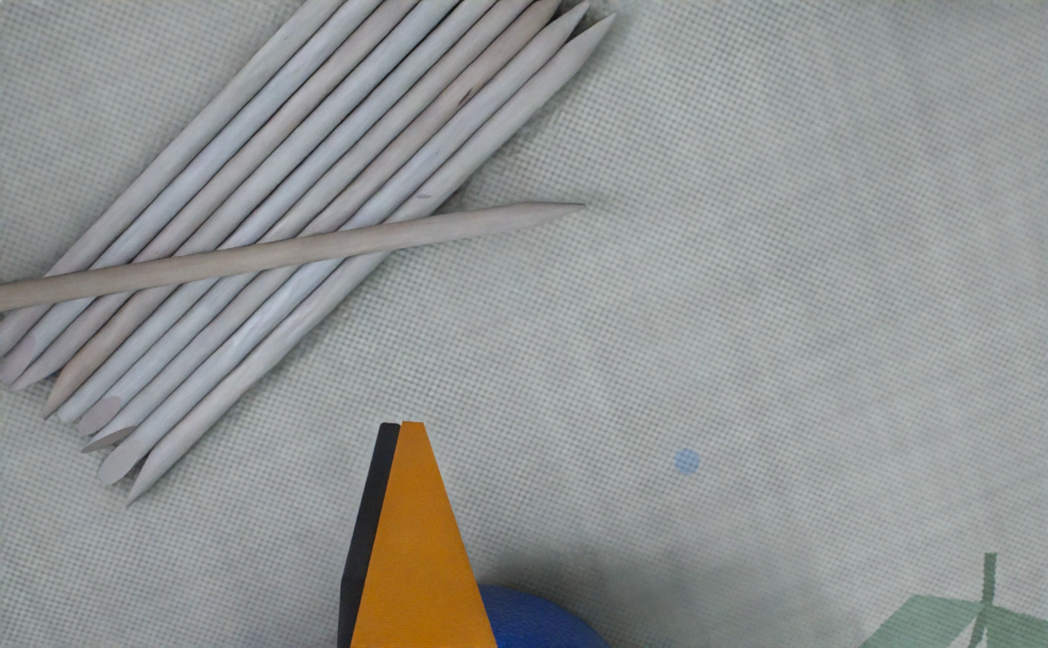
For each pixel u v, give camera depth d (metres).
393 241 0.247
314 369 0.263
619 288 0.264
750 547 0.283
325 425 0.267
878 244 0.266
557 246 0.261
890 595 0.290
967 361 0.275
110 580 0.272
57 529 0.267
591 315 0.265
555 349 0.267
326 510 0.273
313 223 0.251
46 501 0.266
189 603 0.276
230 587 0.276
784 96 0.256
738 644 0.290
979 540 0.288
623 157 0.257
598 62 0.250
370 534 0.120
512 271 0.261
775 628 0.290
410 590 0.108
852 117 0.258
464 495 0.274
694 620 0.287
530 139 0.253
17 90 0.243
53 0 0.239
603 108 0.253
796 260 0.266
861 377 0.274
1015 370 0.277
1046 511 0.287
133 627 0.277
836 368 0.273
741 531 0.282
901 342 0.273
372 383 0.265
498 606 0.258
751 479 0.279
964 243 0.268
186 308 0.253
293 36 0.239
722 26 0.251
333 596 0.278
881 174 0.262
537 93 0.246
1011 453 0.282
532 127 0.253
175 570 0.274
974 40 0.256
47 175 0.248
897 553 0.287
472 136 0.249
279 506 0.272
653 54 0.251
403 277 0.259
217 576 0.275
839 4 0.252
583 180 0.257
